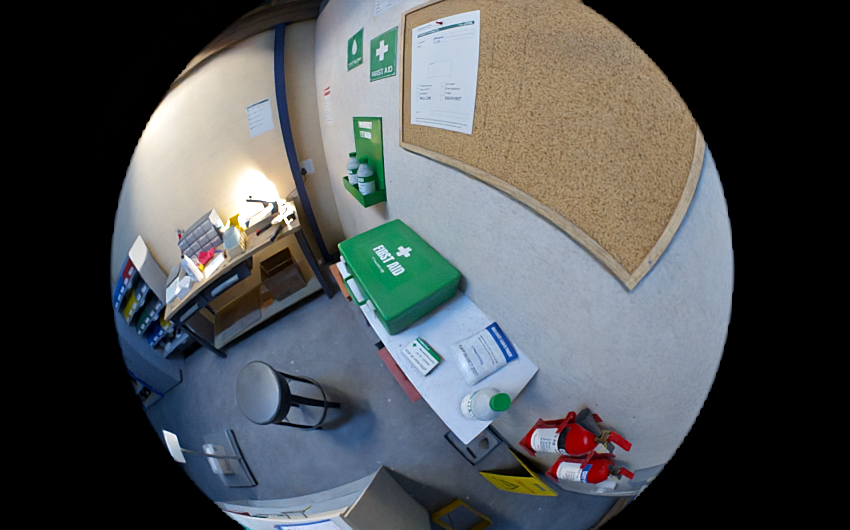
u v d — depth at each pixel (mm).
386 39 271
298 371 1273
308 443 884
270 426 884
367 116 582
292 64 603
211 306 1280
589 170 176
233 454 476
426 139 412
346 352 1444
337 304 1740
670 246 100
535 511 411
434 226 593
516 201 325
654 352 139
